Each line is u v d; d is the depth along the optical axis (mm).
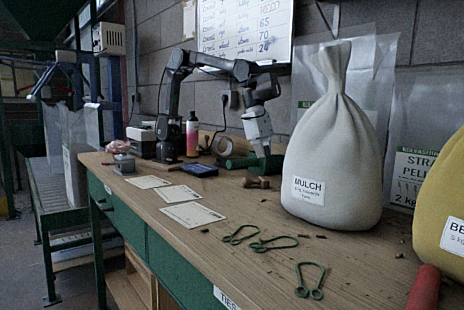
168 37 2055
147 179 978
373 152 588
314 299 401
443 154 466
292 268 476
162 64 2177
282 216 692
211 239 571
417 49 822
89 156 1346
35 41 2953
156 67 2269
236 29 1378
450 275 435
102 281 1539
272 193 863
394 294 413
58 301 1668
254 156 1087
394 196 723
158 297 1203
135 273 1575
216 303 534
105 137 3756
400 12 847
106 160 1268
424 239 464
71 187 1709
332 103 618
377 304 392
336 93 627
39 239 2340
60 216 1588
